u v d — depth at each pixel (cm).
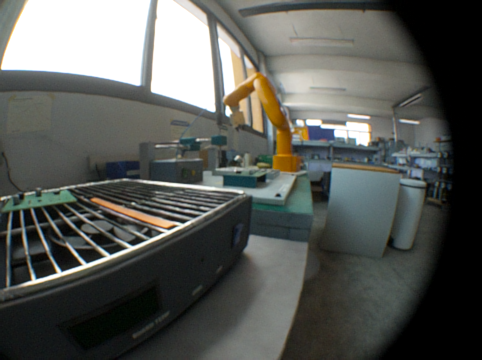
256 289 14.7
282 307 11.1
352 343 25.5
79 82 63.1
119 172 67.5
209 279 14.6
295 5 111.3
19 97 40.3
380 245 74.0
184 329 10.3
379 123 457.7
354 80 275.4
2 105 34.7
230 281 16.7
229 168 71.8
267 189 38.1
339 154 271.1
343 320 41.6
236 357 6.9
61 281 5.1
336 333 36.3
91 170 73.5
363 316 35.6
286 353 38.7
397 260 55.4
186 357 7.3
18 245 16.2
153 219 13.0
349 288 62.3
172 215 14.3
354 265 81.8
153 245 9.5
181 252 11.0
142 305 8.2
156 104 101.5
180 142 67.5
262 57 304.5
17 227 17.8
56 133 58.0
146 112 96.4
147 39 90.5
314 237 150.5
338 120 623.4
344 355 22.4
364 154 229.0
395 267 50.9
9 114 38.3
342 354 23.4
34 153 50.7
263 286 14.9
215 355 7.3
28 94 43.5
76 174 67.6
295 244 22.4
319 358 27.9
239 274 17.8
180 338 9.3
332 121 649.1
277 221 27.4
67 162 63.7
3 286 5.4
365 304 42.1
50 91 51.7
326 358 26.1
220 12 171.1
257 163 110.1
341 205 110.8
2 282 5.6
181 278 11.2
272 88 77.1
